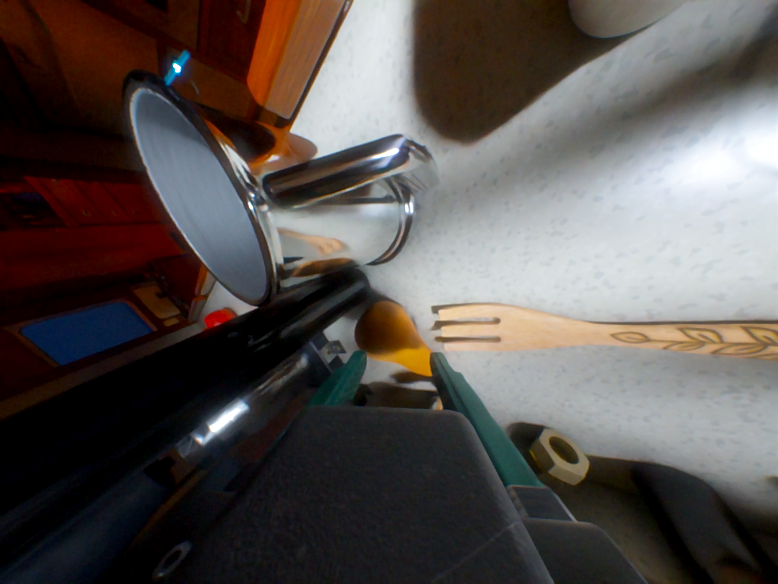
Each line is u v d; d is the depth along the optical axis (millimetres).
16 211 1854
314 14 100
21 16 526
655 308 103
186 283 1805
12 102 630
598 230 100
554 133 91
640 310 107
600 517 165
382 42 105
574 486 188
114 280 2137
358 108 127
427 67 101
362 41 109
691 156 76
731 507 134
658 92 73
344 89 126
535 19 79
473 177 115
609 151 86
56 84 660
